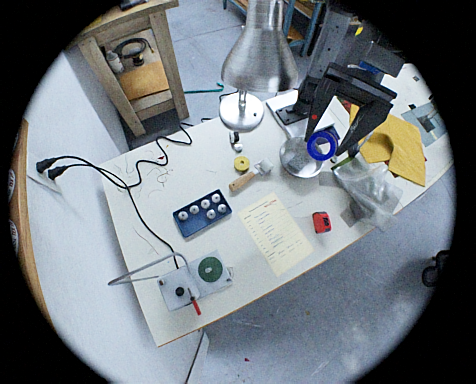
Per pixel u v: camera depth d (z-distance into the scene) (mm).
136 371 396
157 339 470
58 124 544
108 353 348
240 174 633
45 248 327
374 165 661
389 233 1346
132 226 568
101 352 331
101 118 1024
